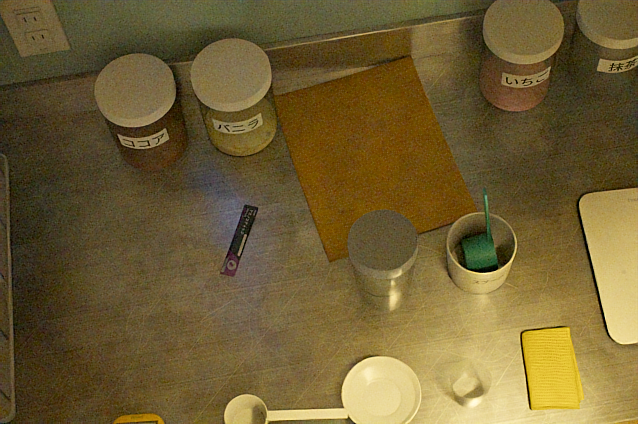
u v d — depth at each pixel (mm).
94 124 1647
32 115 1645
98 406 1445
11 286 1522
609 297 1457
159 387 1452
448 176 1570
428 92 1642
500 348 1452
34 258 1549
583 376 1429
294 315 1489
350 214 1549
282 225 1552
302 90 1649
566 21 1646
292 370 1453
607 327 1440
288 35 1592
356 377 1430
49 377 1467
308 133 1615
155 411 1437
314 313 1489
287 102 1640
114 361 1472
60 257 1548
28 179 1609
